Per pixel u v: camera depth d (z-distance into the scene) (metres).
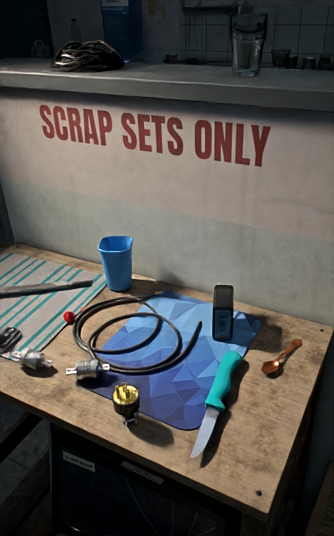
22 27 3.821
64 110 0.880
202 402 0.678
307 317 0.841
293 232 0.774
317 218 0.742
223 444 0.618
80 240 1.032
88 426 0.651
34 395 0.705
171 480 1.075
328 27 2.613
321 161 0.696
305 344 0.781
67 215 1.013
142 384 0.712
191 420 0.651
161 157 0.827
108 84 0.784
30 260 1.049
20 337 0.818
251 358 0.757
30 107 0.917
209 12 2.880
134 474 1.033
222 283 0.898
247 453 0.605
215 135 0.756
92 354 0.761
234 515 1.109
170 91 0.737
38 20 3.716
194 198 0.835
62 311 0.880
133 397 0.631
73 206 0.991
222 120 0.739
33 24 3.757
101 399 0.693
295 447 0.814
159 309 0.875
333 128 0.665
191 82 0.714
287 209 0.759
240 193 0.786
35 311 0.883
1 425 1.605
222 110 0.731
